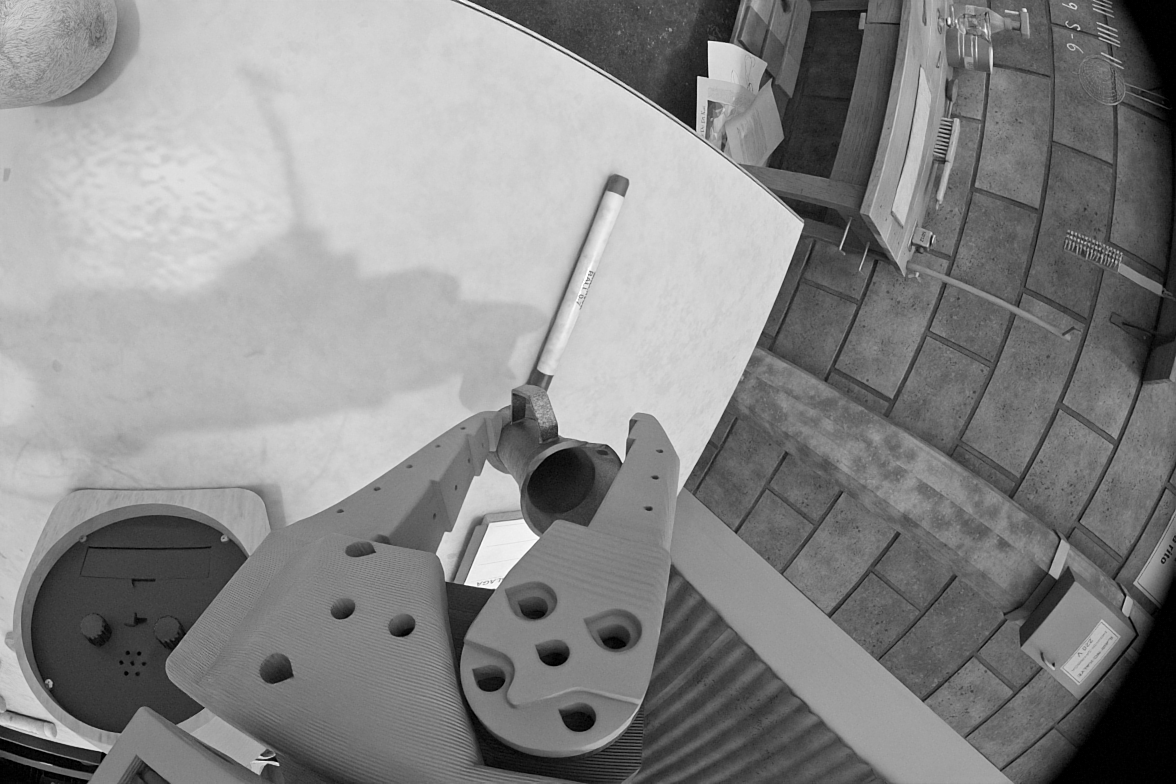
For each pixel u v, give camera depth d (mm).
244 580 50
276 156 103
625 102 148
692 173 180
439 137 124
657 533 64
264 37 85
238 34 81
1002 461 531
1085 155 320
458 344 161
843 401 760
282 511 152
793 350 1059
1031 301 500
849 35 855
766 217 222
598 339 195
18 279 69
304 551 53
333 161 112
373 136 114
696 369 248
